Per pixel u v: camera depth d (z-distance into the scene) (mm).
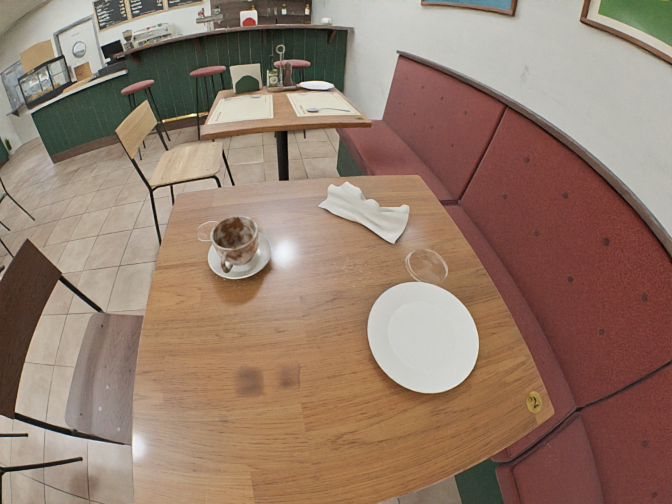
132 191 1867
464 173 1075
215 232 449
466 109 980
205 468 253
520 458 443
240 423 302
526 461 425
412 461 270
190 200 608
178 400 312
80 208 1726
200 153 1359
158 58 2012
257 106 1083
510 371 349
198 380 336
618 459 265
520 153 752
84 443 679
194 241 517
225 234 480
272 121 952
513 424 287
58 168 2282
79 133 2272
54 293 1166
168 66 2119
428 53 1205
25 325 397
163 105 2441
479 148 956
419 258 512
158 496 212
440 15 979
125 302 1199
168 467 244
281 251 509
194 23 3265
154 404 301
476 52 864
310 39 2258
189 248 504
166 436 273
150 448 257
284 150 1349
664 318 258
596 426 396
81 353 578
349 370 362
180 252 496
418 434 296
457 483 697
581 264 553
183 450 265
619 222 413
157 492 215
